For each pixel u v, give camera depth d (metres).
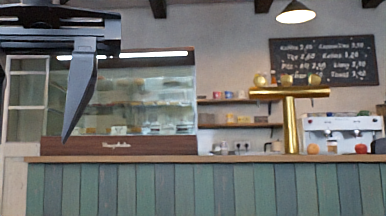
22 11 0.393
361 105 4.684
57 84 2.878
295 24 4.955
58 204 2.468
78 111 0.389
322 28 4.903
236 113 4.857
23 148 4.423
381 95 4.674
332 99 4.739
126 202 2.416
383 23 4.817
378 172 2.261
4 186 4.373
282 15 4.060
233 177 2.380
